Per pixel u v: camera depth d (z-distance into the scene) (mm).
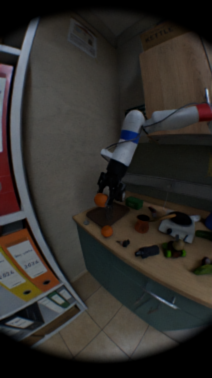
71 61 352
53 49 250
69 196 594
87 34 307
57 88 374
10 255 139
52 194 507
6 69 69
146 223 430
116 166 303
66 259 644
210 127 173
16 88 94
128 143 287
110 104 691
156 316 239
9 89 95
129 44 439
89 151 643
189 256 252
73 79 414
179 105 283
